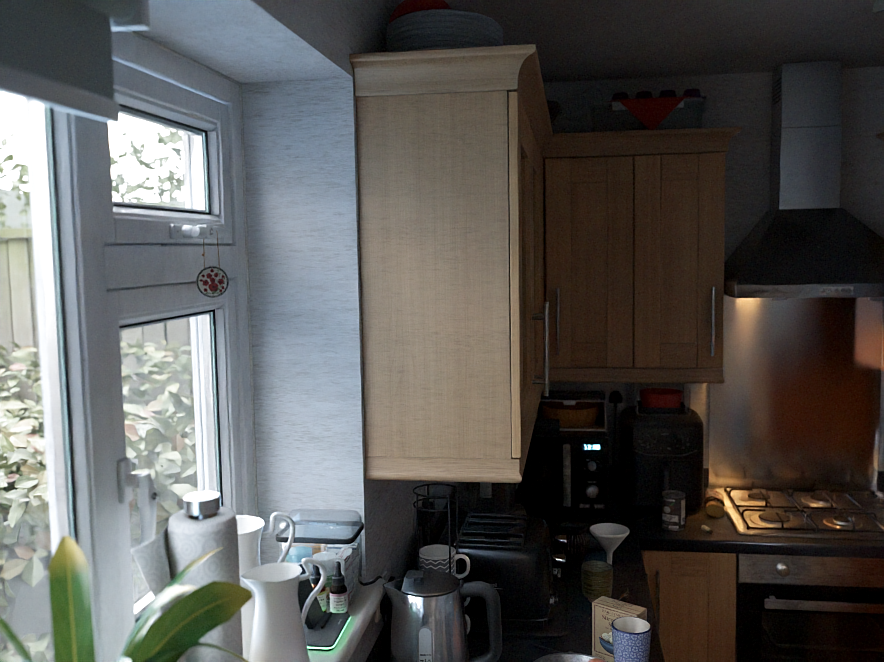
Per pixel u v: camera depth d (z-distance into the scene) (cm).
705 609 271.3
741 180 314.3
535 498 294.0
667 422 292.5
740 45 267.1
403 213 171.1
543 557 205.5
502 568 203.7
